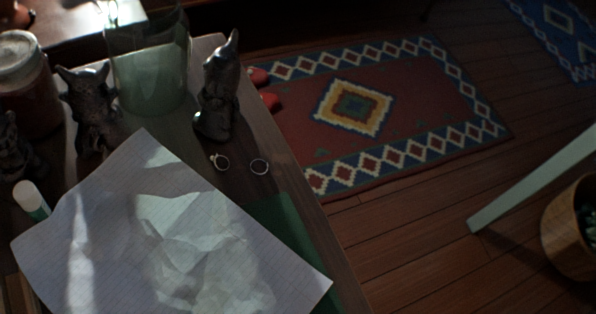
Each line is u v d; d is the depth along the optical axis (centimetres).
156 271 38.9
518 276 121.0
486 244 125.4
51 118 43.0
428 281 119.4
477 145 142.1
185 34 42.4
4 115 33.9
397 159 136.8
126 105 47.0
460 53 165.0
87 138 41.4
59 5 75.1
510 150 143.0
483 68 162.2
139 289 38.2
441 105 149.2
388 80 152.7
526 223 129.6
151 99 47.5
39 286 37.3
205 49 51.3
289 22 164.3
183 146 44.9
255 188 43.0
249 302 38.0
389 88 150.8
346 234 124.8
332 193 130.0
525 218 130.4
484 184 135.3
